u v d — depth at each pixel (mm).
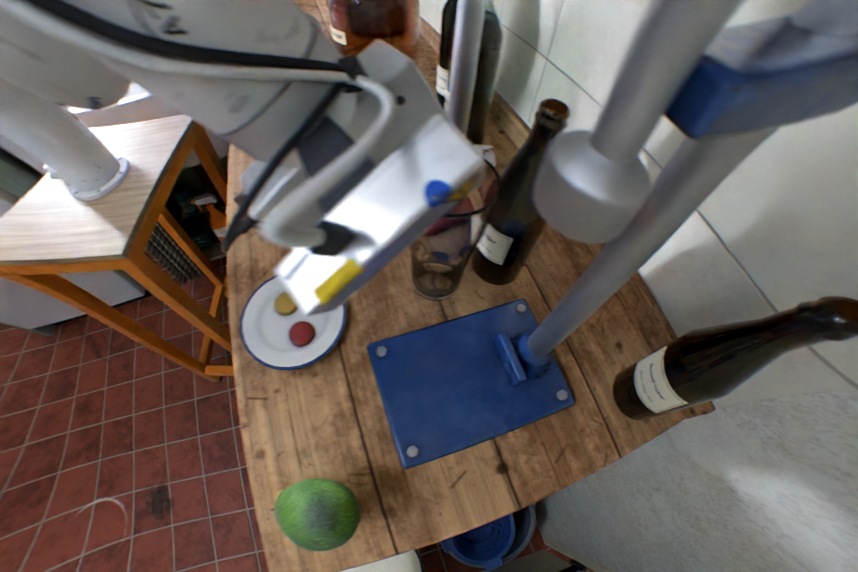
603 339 393
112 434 1085
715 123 75
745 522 303
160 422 1125
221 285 1276
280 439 328
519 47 470
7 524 943
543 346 310
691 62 64
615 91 81
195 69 98
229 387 1214
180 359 966
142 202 514
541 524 976
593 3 311
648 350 387
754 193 227
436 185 113
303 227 217
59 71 123
